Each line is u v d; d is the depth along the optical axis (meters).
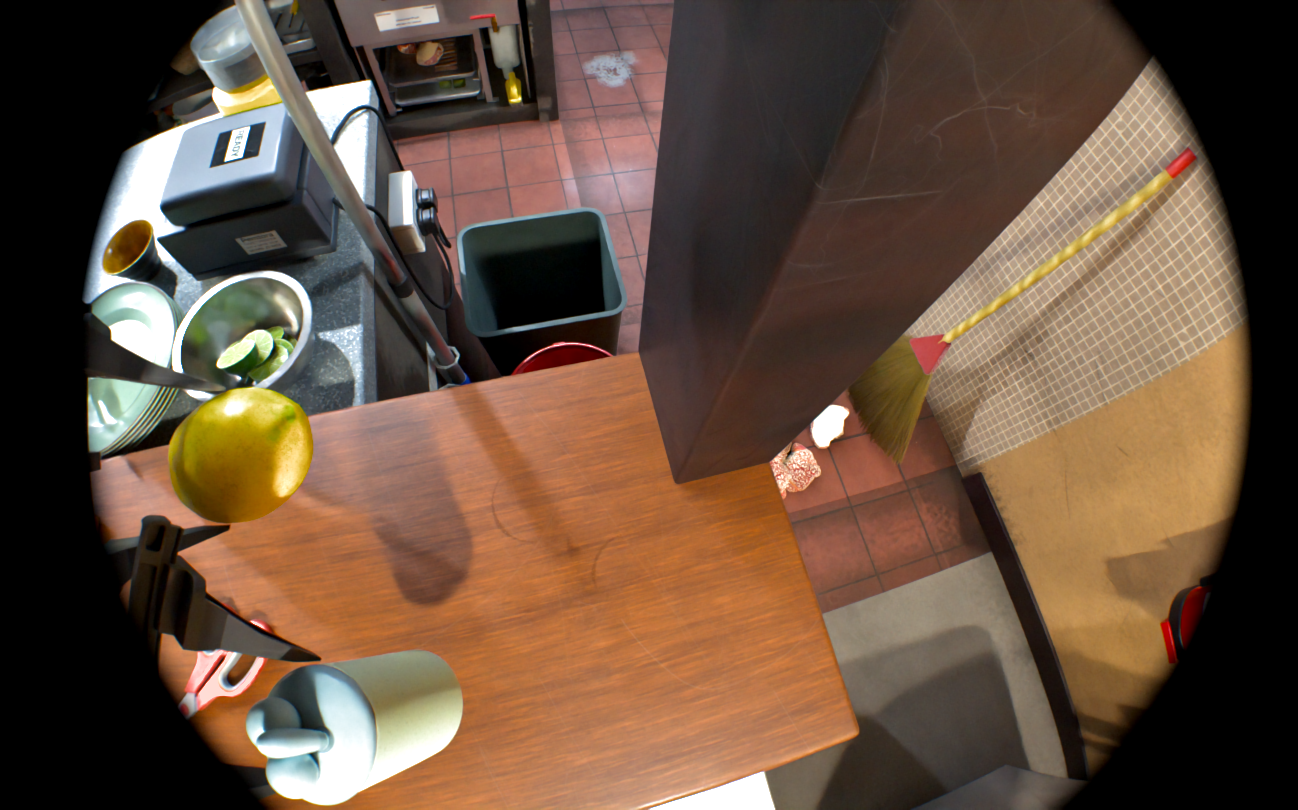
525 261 1.260
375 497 0.445
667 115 0.266
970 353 1.411
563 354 1.045
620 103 2.105
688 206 0.263
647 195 1.894
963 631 1.335
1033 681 1.286
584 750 0.379
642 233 1.815
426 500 0.449
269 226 0.538
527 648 0.407
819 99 0.131
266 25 0.337
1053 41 0.107
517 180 1.868
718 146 0.207
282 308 0.556
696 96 0.219
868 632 1.318
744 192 0.192
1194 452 0.833
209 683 0.352
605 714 0.391
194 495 0.241
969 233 0.185
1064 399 1.133
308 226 0.557
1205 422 0.803
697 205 0.249
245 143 0.501
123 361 0.218
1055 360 1.139
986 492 1.426
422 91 1.872
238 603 0.392
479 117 1.933
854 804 1.134
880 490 1.490
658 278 0.367
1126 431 0.985
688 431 0.370
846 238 0.167
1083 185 0.974
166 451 0.438
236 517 0.256
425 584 0.419
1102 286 0.985
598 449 0.484
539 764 0.371
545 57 1.764
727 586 0.443
